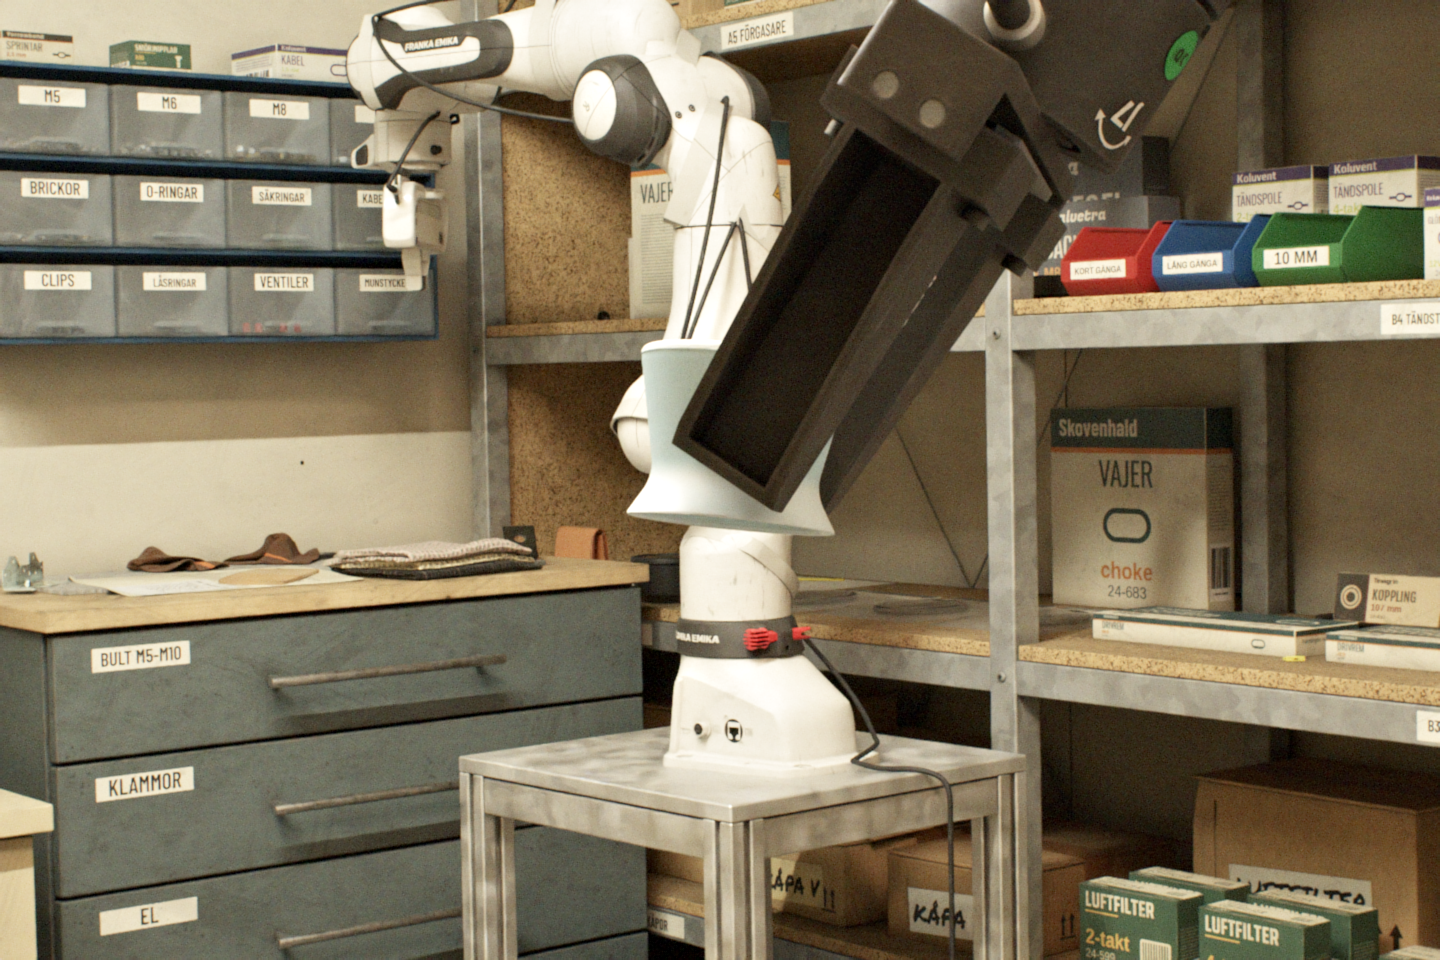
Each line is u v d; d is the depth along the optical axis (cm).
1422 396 271.1
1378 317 219.5
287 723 269.2
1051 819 299.0
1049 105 48.5
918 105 43.9
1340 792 256.5
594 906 295.8
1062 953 272.4
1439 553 270.3
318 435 324.7
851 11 272.2
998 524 257.7
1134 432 290.4
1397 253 232.3
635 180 318.1
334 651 272.7
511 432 337.5
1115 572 293.6
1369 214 229.5
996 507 257.8
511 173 336.6
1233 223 251.9
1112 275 249.1
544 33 256.2
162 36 309.5
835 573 349.1
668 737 259.7
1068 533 299.1
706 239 230.7
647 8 250.0
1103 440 294.1
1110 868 277.3
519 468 338.5
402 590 277.4
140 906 258.7
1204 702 237.1
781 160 304.0
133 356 308.0
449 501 337.7
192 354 313.1
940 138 43.8
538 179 339.4
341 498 327.1
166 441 311.1
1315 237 240.7
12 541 298.7
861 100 44.6
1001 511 257.3
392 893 278.1
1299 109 282.4
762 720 235.6
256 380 318.9
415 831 279.8
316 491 324.7
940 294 53.5
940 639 265.9
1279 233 237.2
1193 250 248.4
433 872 281.5
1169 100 297.5
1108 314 244.6
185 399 312.6
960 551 329.1
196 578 283.8
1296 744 286.7
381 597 275.7
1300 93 282.2
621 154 243.0
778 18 281.9
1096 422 294.9
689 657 243.0
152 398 309.8
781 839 222.3
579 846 294.3
